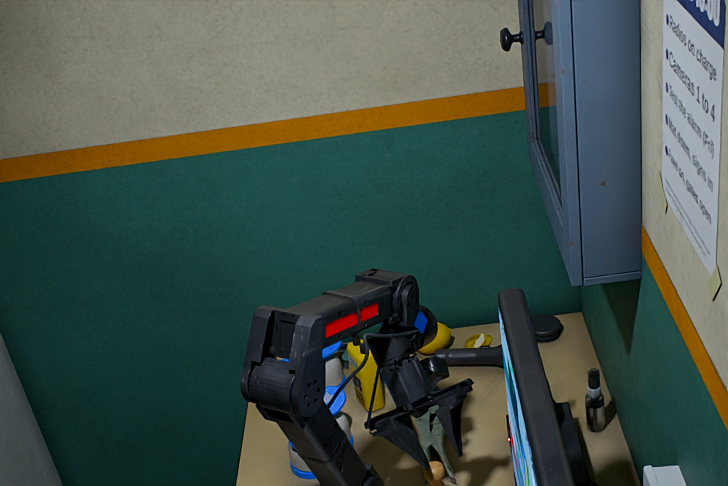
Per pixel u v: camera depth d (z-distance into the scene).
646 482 1.238
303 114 1.724
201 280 1.886
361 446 1.682
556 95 1.231
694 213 1.012
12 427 1.928
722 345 0.975
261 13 1.632
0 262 1.850
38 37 1.639
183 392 2.019
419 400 1.440
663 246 1.172
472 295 1.925
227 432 2.076
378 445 1.678
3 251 1.839
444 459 1.602
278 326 1.231
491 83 1.708
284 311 1.223
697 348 1.070
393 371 1.421
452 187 1.805
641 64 1.163
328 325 1.254
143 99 1.700
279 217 1.823
